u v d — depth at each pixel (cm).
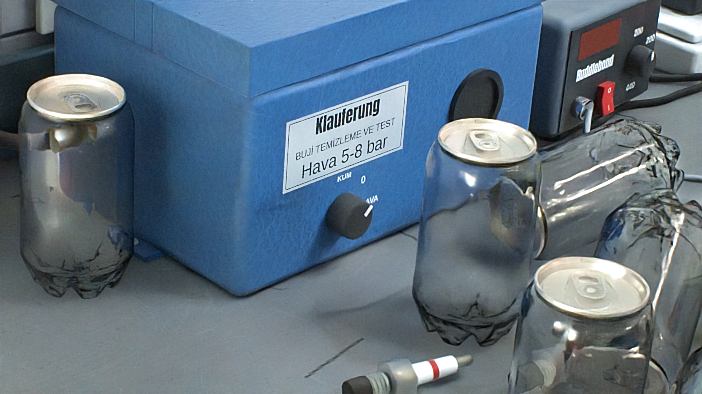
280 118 98.5
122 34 102.5
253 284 102.2
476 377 96.8
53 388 93.0
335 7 100.8
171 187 103.3
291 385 94.8
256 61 95.4
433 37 105.8
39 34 116.3
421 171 109.9
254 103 96.7
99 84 100.0
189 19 97.7
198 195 101.7
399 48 103.8
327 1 101.6
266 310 101.6
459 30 107.8
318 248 105.3
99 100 98.2
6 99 114.3
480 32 109.0
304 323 100.6
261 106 97.0
